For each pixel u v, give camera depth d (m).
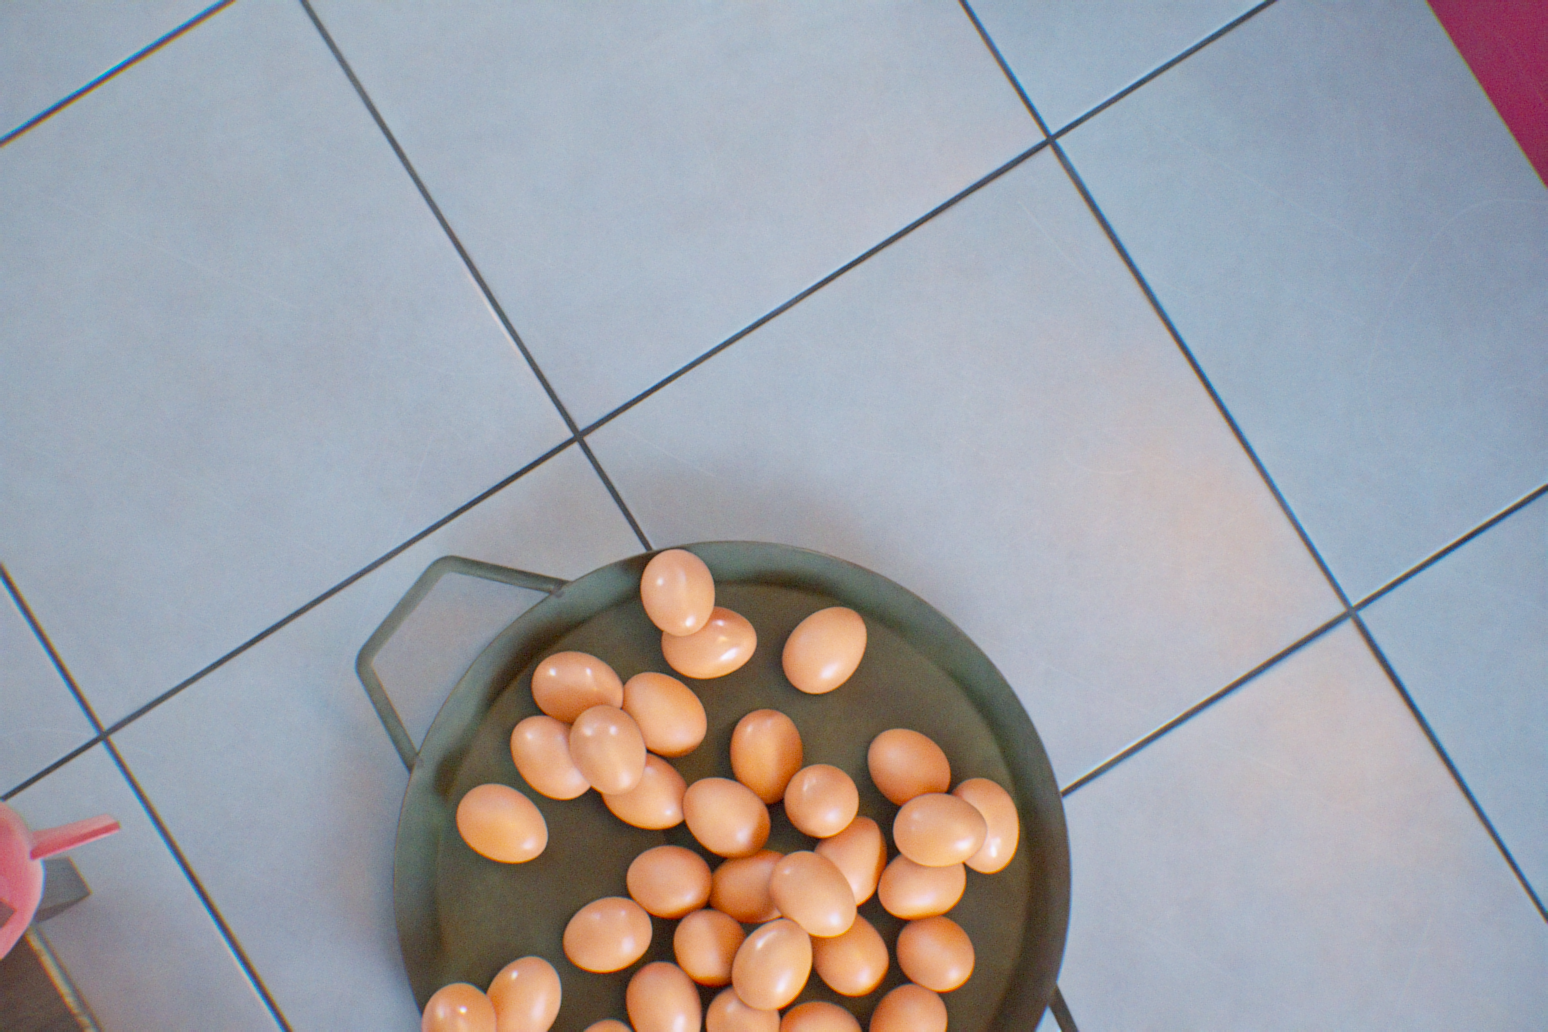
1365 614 2.555
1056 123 2.568
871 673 2.552
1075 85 2.569
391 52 2.571
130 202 2.568
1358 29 2.571
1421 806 2.550
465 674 2.520
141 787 2.553
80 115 2.570
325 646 2.556
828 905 2.473
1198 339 2.562
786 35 2.571
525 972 2.502
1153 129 2.568
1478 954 2.546
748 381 2.562
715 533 2.558
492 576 2.484
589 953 2.508
